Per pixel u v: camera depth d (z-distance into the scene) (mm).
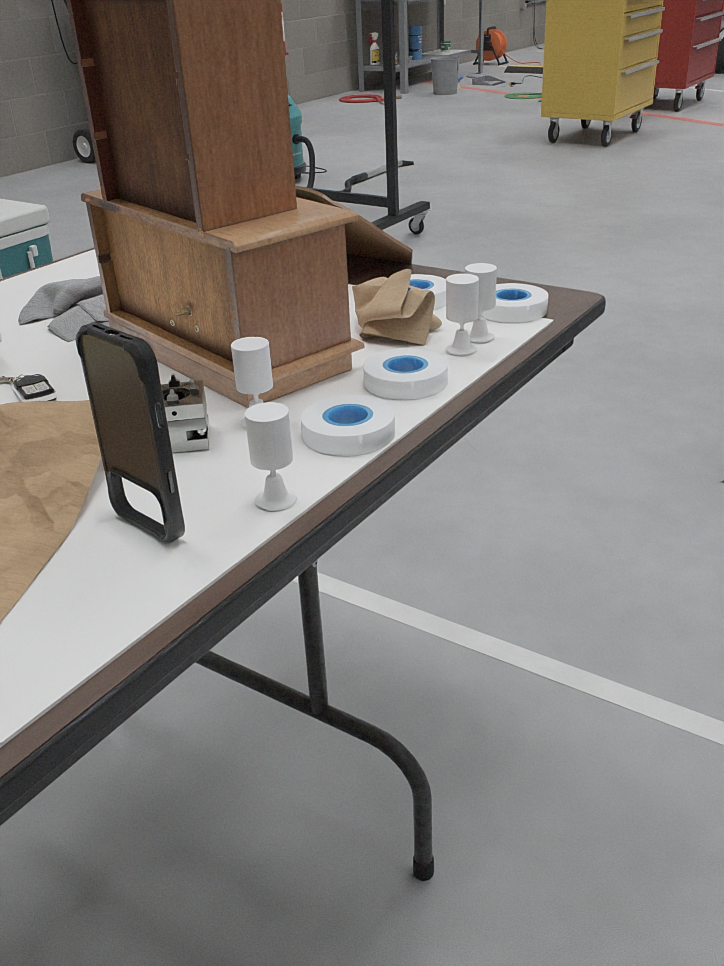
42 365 992
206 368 911
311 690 1224
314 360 898
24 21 5376
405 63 7691
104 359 635
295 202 878
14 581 644
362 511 748
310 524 705
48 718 537
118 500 719
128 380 624
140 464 661
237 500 734
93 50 878
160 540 688
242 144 818
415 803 1208
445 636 1723
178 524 671
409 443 811
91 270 1283
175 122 817
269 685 1286
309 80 7602
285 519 707
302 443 813
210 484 757
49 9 5489
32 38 5445
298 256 851
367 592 1849
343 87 7996
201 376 925
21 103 5491
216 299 875
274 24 797
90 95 892
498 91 7704
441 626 1748
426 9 8745
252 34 786
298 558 686
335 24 7698
